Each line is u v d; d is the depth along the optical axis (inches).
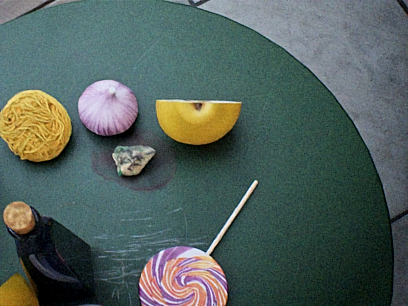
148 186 33.78
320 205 32.80
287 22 67.37
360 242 32.03
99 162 34.36
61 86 35.93
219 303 31.11
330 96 34.64
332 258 31.89
